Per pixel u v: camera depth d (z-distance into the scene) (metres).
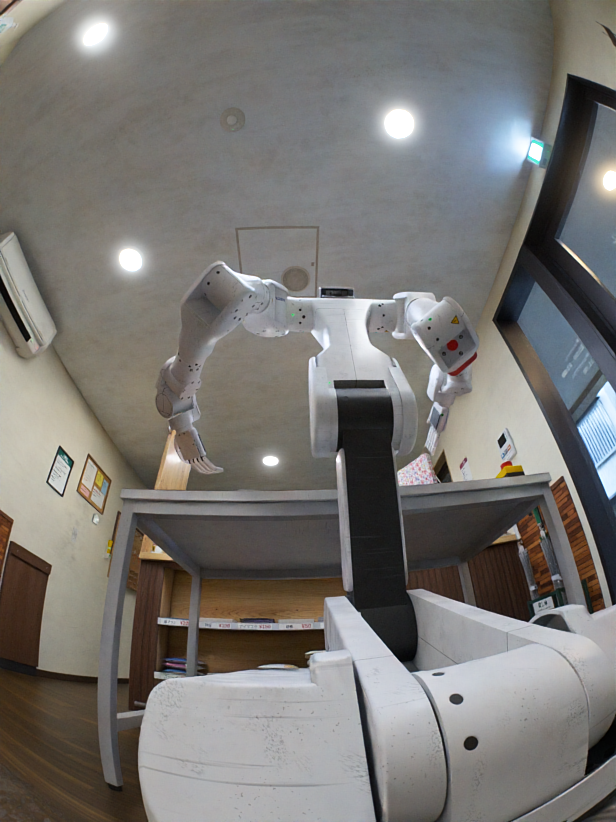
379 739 0.153
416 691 0.187
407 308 0.941
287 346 2.396
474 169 1.488
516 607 1.520
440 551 1.350
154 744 0.149
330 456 3.533
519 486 0.904
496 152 1.401
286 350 2.424
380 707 0.175
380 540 0.602
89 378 2.467
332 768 0.150
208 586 1.723
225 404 2.825
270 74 1.121
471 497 0.882
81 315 2.011
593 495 1.293
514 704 0.158
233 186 1.536
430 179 1.547
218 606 1.661
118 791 0.356
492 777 0.119
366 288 2.070
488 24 0.827
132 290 1.932
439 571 1.665
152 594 1.509
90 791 0.276
